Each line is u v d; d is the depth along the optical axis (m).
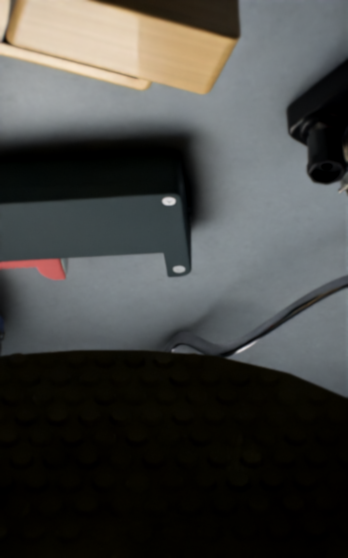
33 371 0.156
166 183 0.433
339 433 0.148
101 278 0.518
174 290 0.527
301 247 0.498
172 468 0.141
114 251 0.462
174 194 0.430
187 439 0.146
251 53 0.400
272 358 0.580
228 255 0.503
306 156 0.446
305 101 0.413
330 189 0.464
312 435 0.147
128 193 0.432
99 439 0.144
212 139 0.438
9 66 0.405
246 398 0.153
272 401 0.153
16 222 0.445
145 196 0.431
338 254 0.503
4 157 0.447
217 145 0.441
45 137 0.437
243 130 0.434
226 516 0.134
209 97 0.418
